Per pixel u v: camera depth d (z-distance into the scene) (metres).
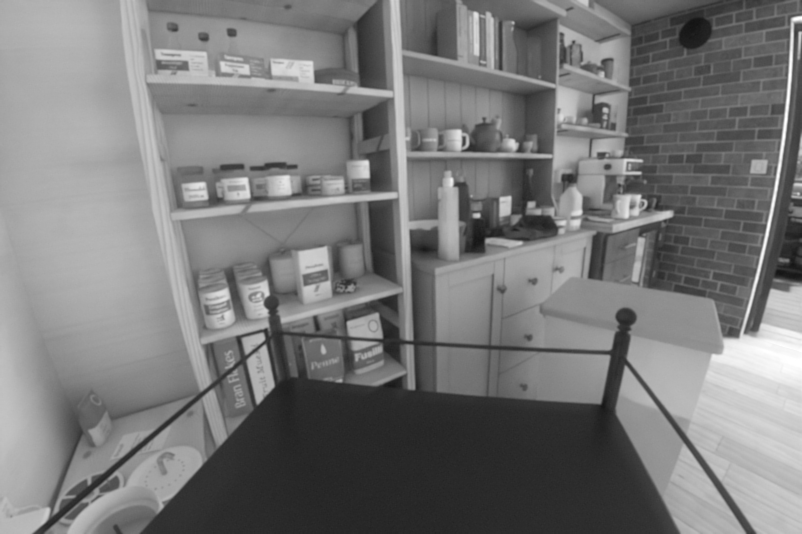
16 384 0.667
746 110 1.755
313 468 0.280
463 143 1.504
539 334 1.447
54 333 0.855
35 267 0.802
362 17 1.099
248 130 1.041
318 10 0.930
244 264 1.072
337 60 1.146
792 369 1.608
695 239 2.159
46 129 0.754
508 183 1.732
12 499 0.535
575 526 0.214
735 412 1.377
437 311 1.061
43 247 0.805
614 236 1.553
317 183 1.082
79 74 0.767
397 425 0.329
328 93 0.839
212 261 1.067
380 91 0.897
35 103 0.726
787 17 1.448
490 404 0.352
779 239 1.861
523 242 1.315
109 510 0.596
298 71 0.824
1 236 0.718
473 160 1.560
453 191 1.031
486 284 1.179
